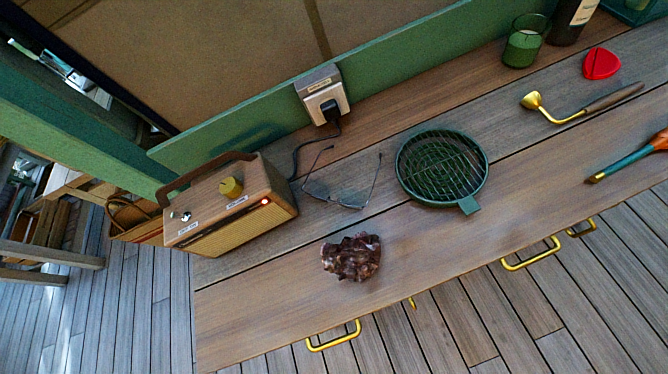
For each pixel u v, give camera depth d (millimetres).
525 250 1074
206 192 411
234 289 455
